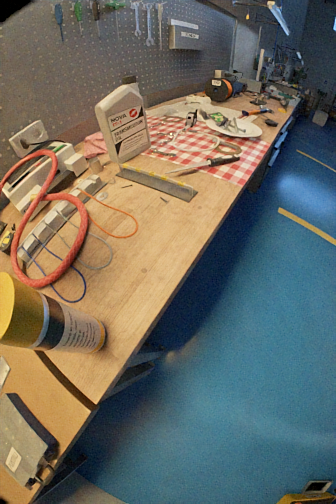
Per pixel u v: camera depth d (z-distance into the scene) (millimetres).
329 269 1329
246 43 989
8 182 339
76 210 394
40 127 353
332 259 1378
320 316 1139
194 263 356
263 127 682
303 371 955
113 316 284
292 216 1595
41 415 177
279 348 1047
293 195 1751
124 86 311
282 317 1149
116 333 271
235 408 867
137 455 675
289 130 2838
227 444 736
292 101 1297
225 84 751
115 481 520
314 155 2354
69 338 169
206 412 859
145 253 342
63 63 260
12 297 96
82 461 539
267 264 1344
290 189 1799
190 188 390
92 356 249
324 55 2602
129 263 332
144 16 266
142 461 652
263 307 1186
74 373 231
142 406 866
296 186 1839
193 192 416
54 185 414
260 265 1339
